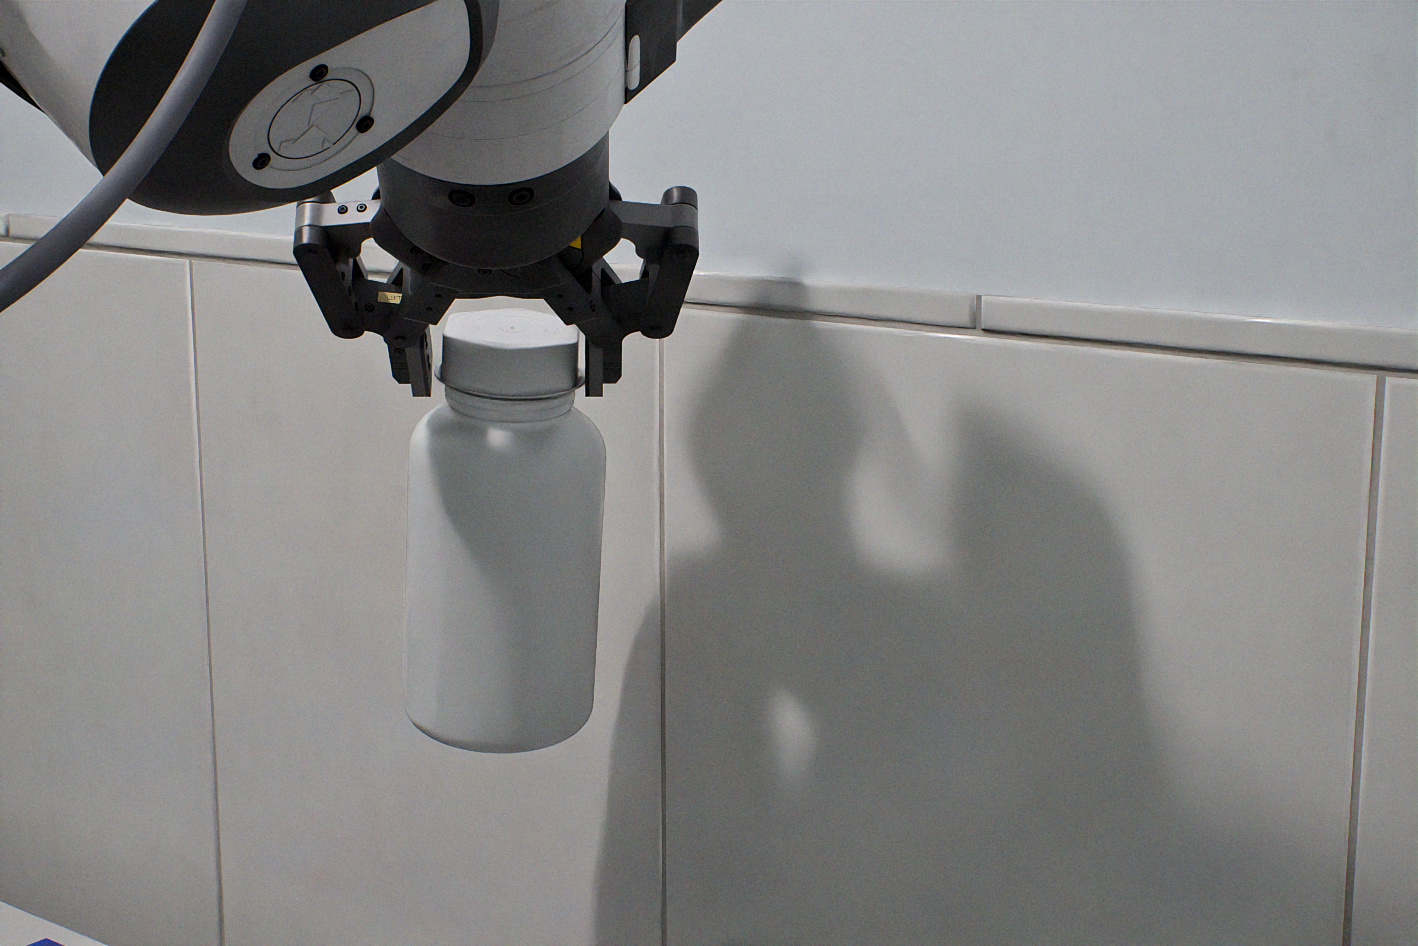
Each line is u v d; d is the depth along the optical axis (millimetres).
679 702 905
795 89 825
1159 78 731
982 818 818
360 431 1003
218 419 1067
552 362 789
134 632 1138
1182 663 754
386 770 1029
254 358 1043
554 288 728
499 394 784
